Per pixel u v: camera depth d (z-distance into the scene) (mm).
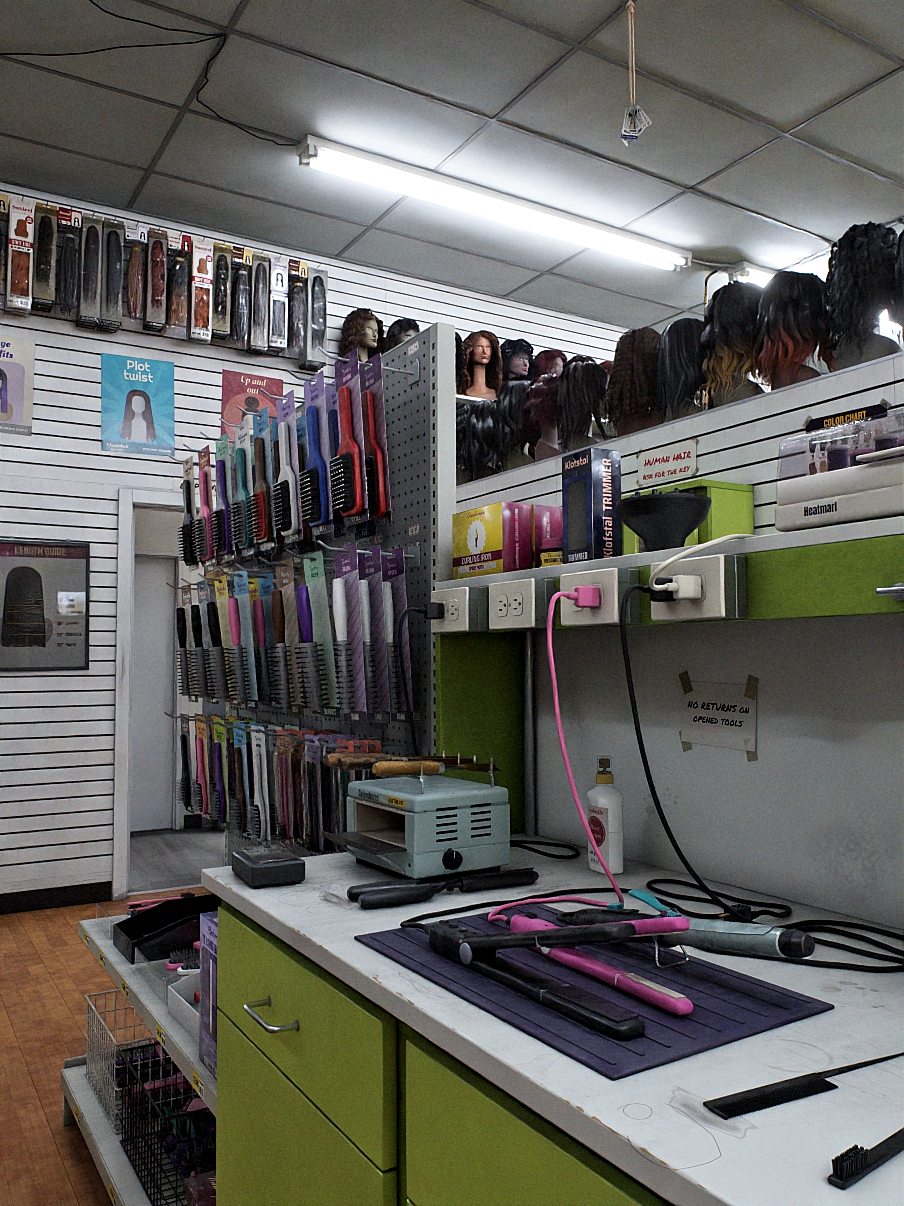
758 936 863
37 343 4766
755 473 3330
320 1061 1084
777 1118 654
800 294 3316
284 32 3611
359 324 5447
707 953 1025
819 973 956
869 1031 805
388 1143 954
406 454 1846
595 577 1253
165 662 6909
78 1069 2464
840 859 1180
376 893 1218
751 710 1305
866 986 917
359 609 1690
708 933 913
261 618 2237
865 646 1158
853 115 4182
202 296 5049
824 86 3965
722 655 1355
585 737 1610
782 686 1263
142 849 6116
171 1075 2191
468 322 6148
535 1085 716
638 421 4096
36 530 4717
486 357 5881
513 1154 758
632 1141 626
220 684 2328
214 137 4339
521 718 1760
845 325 3106
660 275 5926
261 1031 1248
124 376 4981
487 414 5030
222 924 1396
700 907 1215
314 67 3833
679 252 5538
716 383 3669
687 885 1327
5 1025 3150
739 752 1323
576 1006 824
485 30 3606
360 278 5750
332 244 5484
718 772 1355
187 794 2566
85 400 4873
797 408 3199
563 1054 764
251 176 4694
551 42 3686
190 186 4790
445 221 5182
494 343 5903
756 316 3550
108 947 2273
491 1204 783
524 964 980
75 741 4760
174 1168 1975
